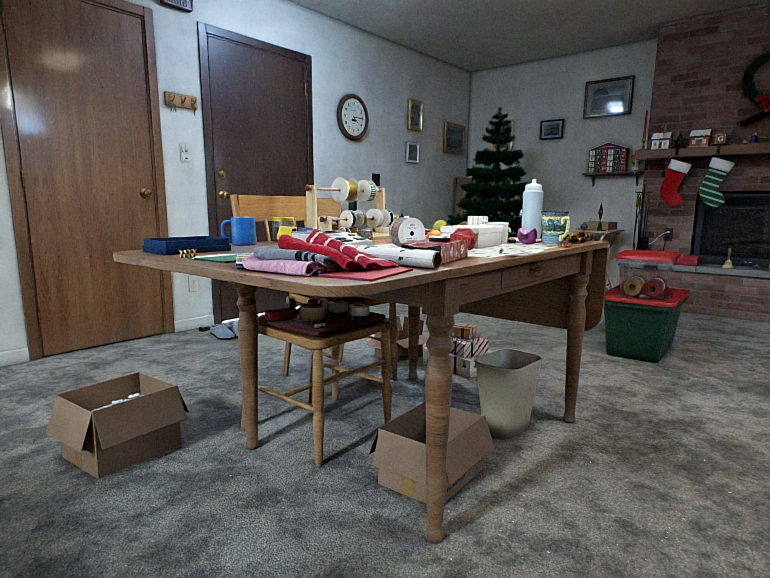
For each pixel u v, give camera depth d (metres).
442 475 1.353
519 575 1.275
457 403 2.353
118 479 1.698
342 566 1.300
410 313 2.606
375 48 4.820
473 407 2.309
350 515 1.509
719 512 1.547
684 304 4.405
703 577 1.280
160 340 3.383
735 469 1.799
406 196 5.447
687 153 4.281
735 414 2.267
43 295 2.959
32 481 1.688
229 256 1.361
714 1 3.999
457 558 1.331
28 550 1.359
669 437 2.037
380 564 1.307
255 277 1.050
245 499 1.588
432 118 5.640
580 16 4.304
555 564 1.316
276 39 3.966
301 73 4.188
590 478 1.725
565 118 5.491
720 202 4.156
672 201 4.365
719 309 4.248
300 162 4.287
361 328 1.876
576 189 5.513
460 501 1.584
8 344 2.859
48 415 2.201
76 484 1.669
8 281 2.824
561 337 3.537
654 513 1.537
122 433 1.709
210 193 3.672
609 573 1.287
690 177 4.481
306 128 4.294
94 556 1.335
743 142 4.070
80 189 3.041
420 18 4.360
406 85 5.231
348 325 1.838
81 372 2.748
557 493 1.634
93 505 1.555
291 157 4.208
